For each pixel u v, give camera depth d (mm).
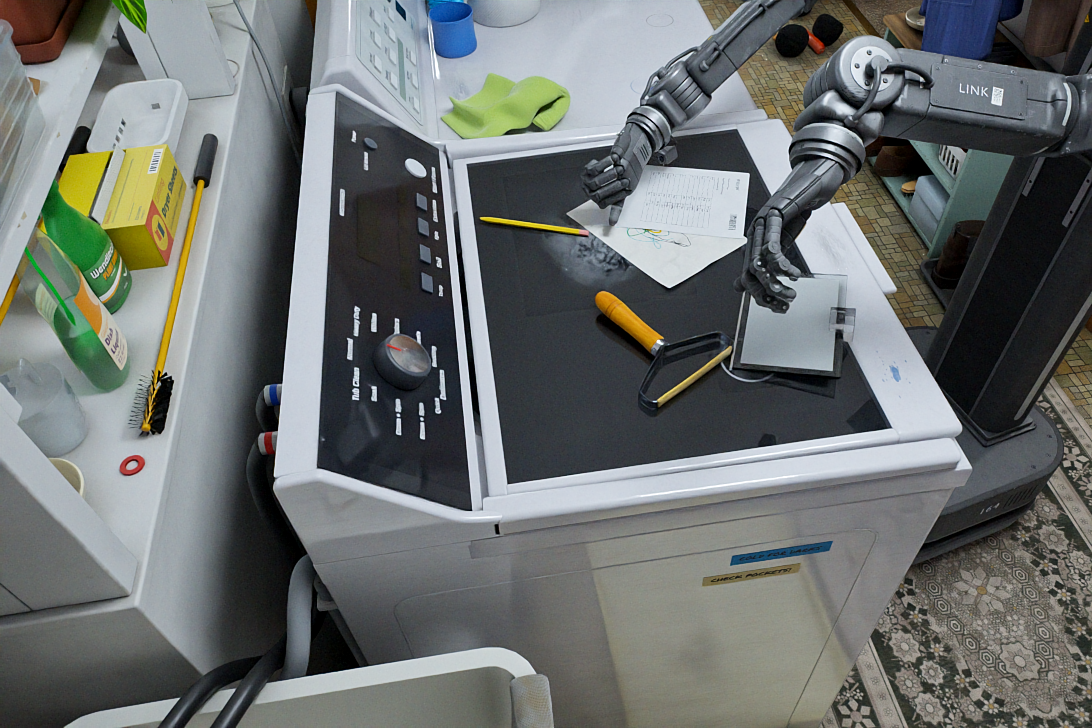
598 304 1027
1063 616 1728
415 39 1529
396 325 958
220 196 1202
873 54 737
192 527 954
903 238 2511
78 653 851
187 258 1088
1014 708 1616
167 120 1325
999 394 1638
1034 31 1951
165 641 858
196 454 996
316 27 1430
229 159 1272
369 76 1249
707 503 876
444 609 973
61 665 864
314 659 1381
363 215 1047
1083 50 1257
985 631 1715
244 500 1143
